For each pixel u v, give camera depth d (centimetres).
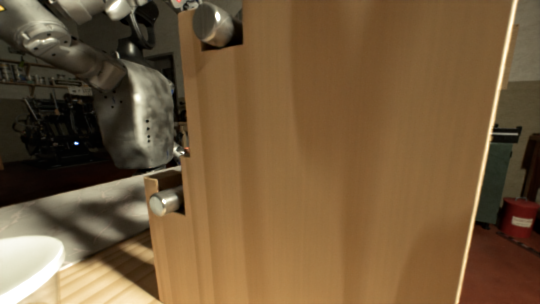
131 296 16.1
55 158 419.6
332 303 9.1
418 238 7.1
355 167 7.6
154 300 15.8
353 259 8.3
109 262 19.8
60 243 13.1
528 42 194.0
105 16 466.8
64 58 37.5
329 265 8.8
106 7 28.8
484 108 5.8
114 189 38.0
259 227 10.1
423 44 6.1
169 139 69.2
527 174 209.7
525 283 130.5
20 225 25.8
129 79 53.7
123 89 54.1
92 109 504.4
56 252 12.2
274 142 8.9
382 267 7.8
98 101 54.6
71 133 424.1
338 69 7.3
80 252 20.8
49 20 30.7
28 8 29.5
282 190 9.2
